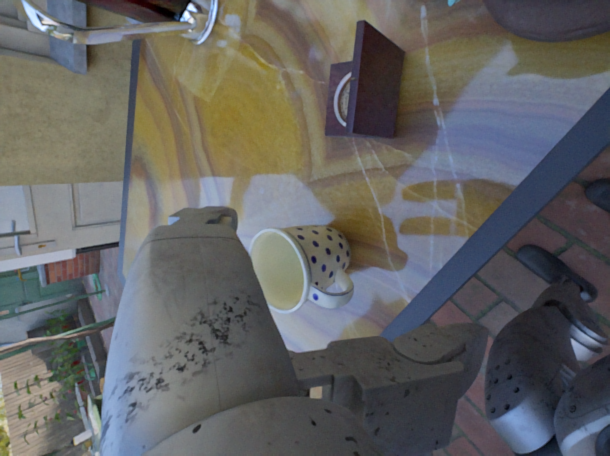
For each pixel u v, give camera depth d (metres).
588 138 0.182
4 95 0.674
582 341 0.521
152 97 0.622
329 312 0.356
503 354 0.419
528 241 0.868
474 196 0.229
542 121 0.195
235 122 0.431
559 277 0.815
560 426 0.271
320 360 0.083
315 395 0.397
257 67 0.381
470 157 0.227
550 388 0.344
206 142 0.497
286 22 0.336
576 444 0.253
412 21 0.242
